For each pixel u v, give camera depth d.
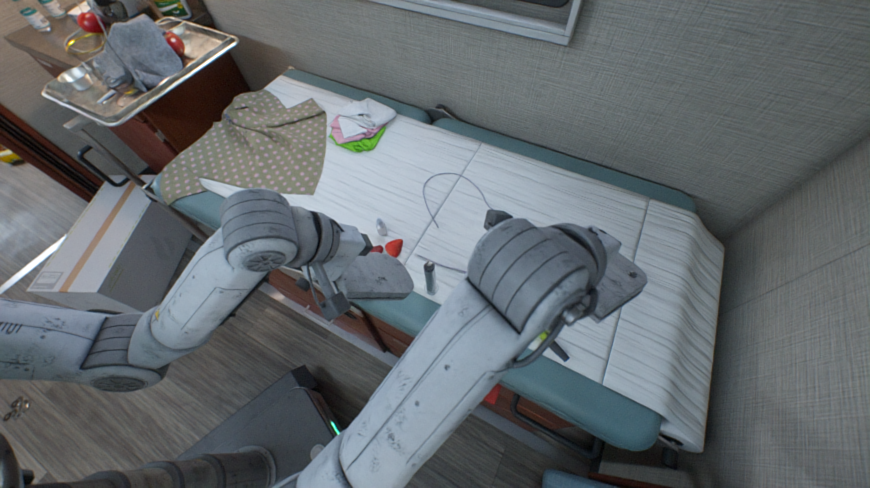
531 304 0.229
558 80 0.863
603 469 1.113
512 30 0.779
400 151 0.972
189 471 0.753
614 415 0.604
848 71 0.600
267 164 0.959
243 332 1.531
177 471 0.719
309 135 1.018
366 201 0.881
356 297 0.495
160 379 0.521
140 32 0.939
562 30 0.732
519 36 0.825
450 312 0.271
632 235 0.793
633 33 0.709
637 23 0.693
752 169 0.804
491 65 0.919
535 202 0.855
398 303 0.731
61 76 0.960
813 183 0.739
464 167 0.928
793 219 0.751
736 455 0.633
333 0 1.002
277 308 1.585
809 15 0.571
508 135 1.077
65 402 1.404
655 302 0.706
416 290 0.742
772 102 0.686
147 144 1.511
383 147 0.981
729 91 0.707
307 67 1.290
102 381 0.470
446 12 0.821
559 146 1.016
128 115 0.893
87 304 1.467
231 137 1.027
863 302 0.526
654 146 0.875
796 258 0.695
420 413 0.273
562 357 0.642
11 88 1.422
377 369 1.423
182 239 1.759
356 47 1.098
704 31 0.652
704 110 0.756
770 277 0.744
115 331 0.490
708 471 0.682
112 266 1.394
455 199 0.871
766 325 0.697
